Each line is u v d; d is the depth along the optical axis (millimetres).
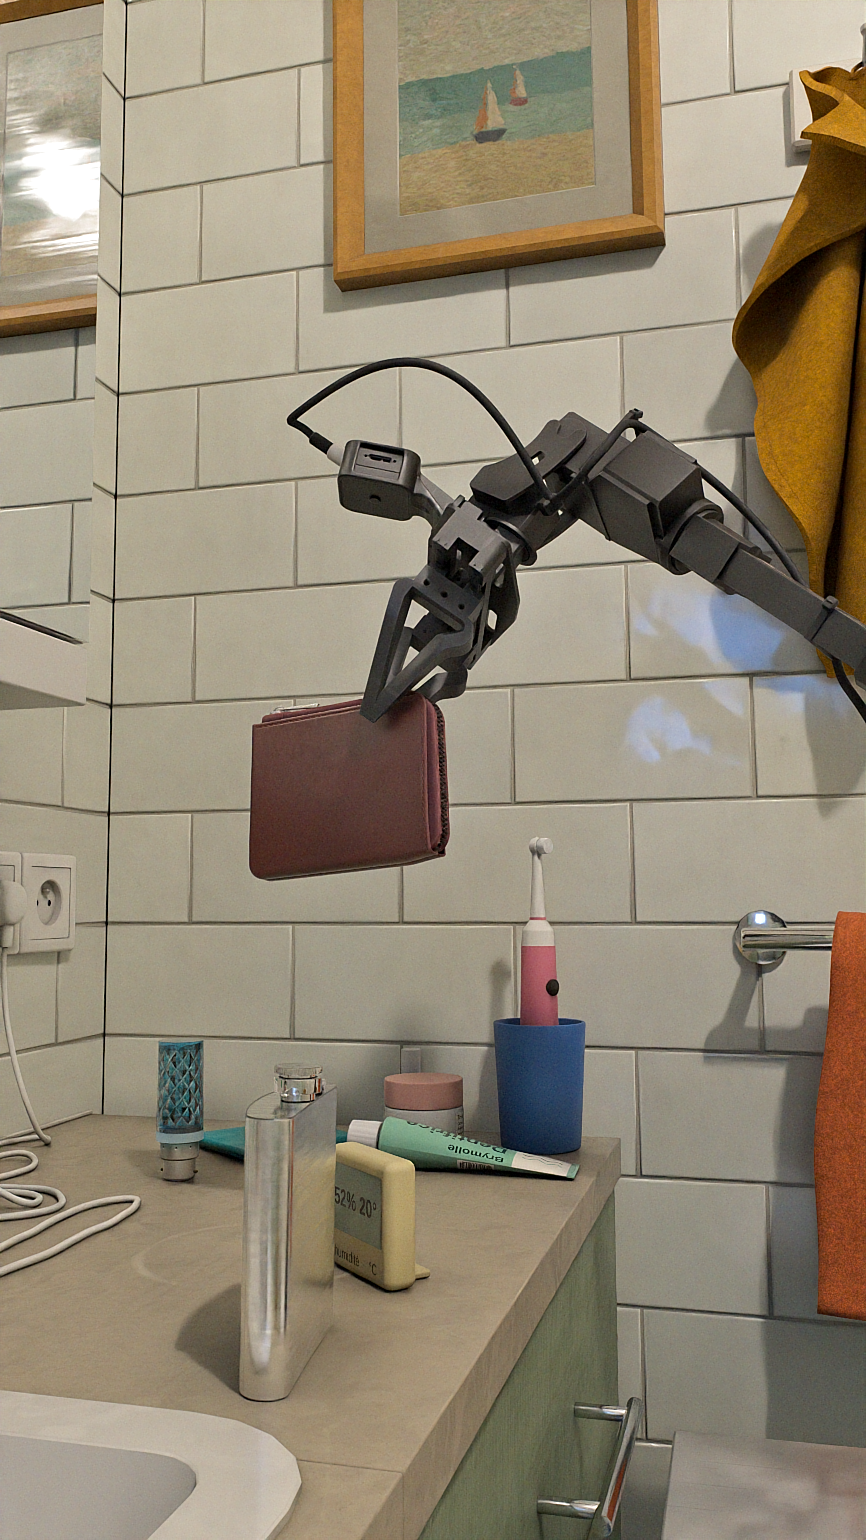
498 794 1092
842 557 963
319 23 1214
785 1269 993
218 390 1204
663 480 696
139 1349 539
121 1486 431
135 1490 429
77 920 1131
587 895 1063
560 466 758
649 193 1082
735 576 687
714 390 1077
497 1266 659
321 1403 481
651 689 1066
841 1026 913
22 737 1057
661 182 1082
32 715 1073
